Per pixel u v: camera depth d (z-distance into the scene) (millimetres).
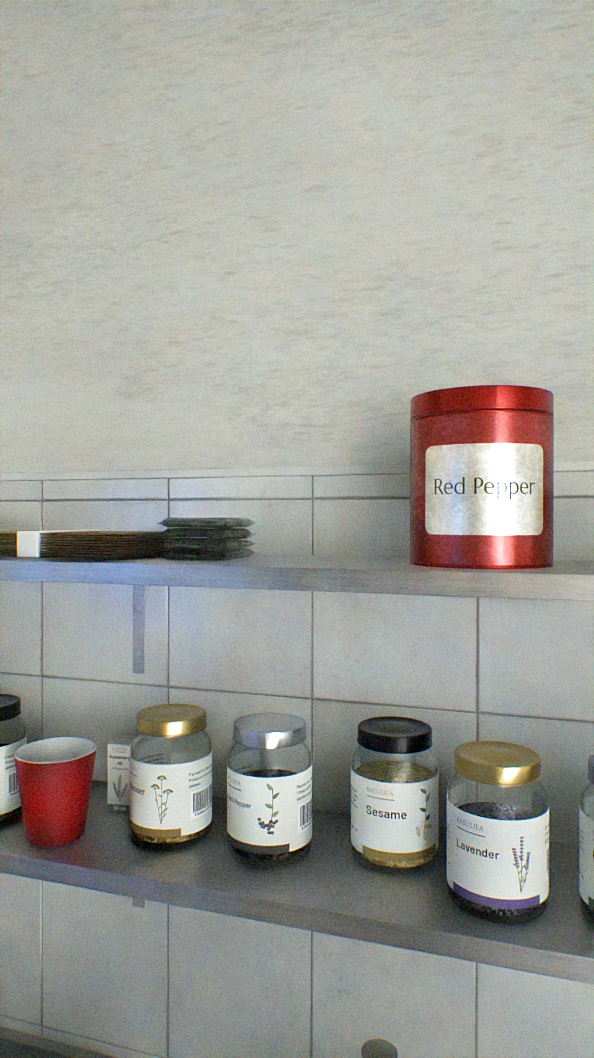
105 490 986
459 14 836
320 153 889
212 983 938
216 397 933
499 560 652
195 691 945
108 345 983
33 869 762
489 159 826
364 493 873
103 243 985
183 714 818
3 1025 1042
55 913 1013
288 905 673
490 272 826
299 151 897
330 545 887
